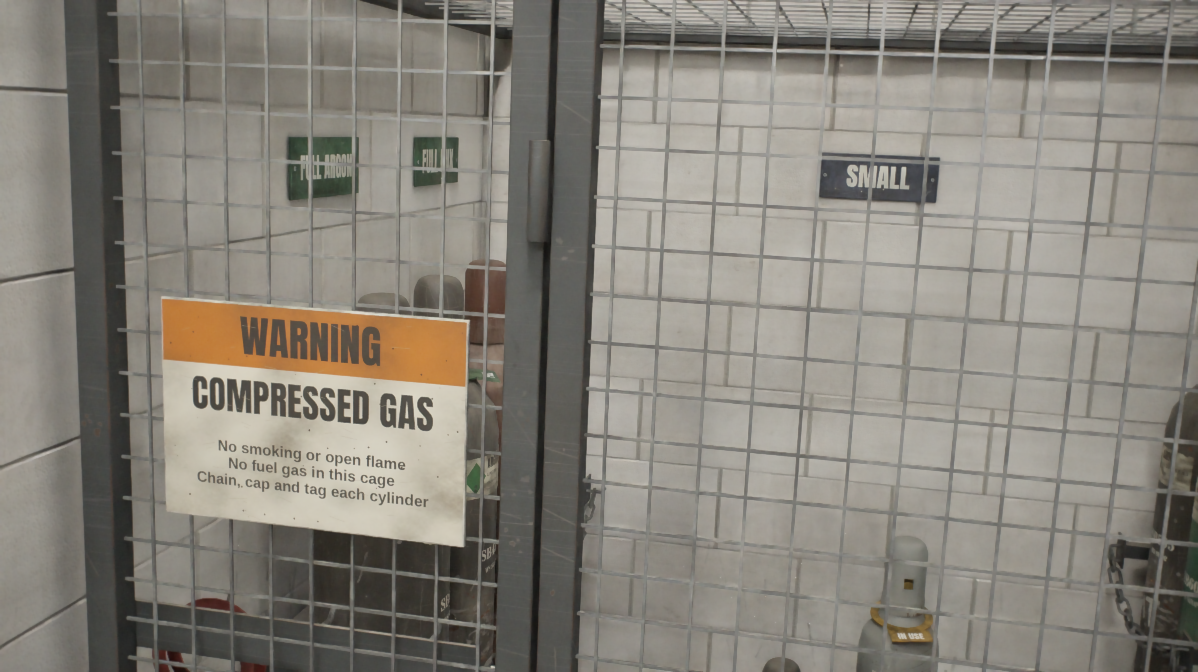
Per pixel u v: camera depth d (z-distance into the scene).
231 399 1.302
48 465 1.352
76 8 1.259
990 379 2.651
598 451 2.882
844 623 2.818
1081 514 2.656
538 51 1.158
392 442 1.268
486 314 1.232
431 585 1.879
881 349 2.693
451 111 2.581
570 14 1.148
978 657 2.761
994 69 2.543
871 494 2.753
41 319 1.321
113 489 1.352
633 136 2.737
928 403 2.691
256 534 1.855
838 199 2.660
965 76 2.558
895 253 2.651
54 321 1.343
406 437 1.263
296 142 1.870
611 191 2.770
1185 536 2.320
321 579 1.860
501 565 1.257
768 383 2.763
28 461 1.318
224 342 1.292
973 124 2.571
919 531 2.743
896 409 2.708
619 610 2.939
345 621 1.844
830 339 2.714
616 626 2.947
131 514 1.390
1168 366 2.564
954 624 2.760
